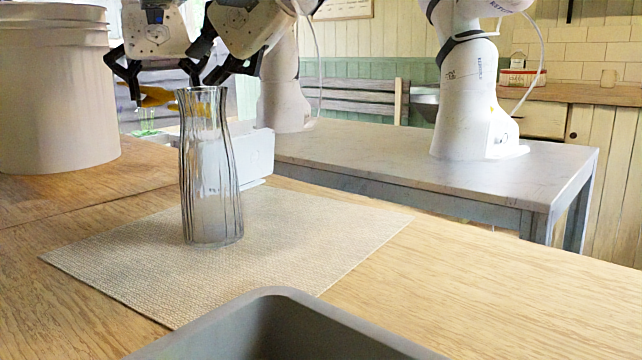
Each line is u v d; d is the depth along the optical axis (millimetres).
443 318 419
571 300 442
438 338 391
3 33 852
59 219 690
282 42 1151
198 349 266
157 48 680
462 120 876
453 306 438
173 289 476
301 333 297
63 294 474
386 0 3115
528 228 671
